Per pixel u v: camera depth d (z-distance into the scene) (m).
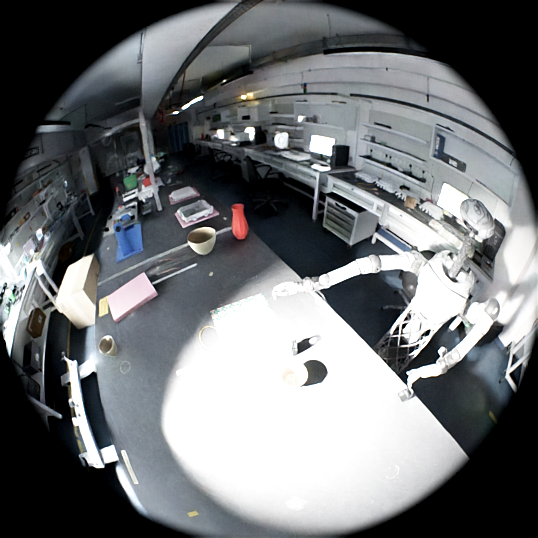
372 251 2.665
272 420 0.606
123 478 0.653
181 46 0.633
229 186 4.510
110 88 1.859
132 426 0.520
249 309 0.973
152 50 0.534
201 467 0.450
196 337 0.860
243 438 0.553
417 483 0.283
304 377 0.683
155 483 0.351
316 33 1.277
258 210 3.531
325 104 2.576
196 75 3.367
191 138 10.206
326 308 0.966
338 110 2.568
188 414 0.606
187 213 1.673
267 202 3.509
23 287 1.006
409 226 1.821
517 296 0.972
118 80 1.688
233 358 0.792
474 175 1.281
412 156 1.819
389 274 2.330
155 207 1.913
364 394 0.649
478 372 1.162
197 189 2.177
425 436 0.444
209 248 1.235
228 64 2.897
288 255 2.615
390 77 1.416
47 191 2.279
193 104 6.526
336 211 2.576
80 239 3.347
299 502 0.349
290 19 0.932
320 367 0.754
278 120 3.878
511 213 0.960
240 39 1.554
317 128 3.139
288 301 1.005
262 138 4.342
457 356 0.451
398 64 1.161
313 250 2.683
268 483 0.419
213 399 0.661
